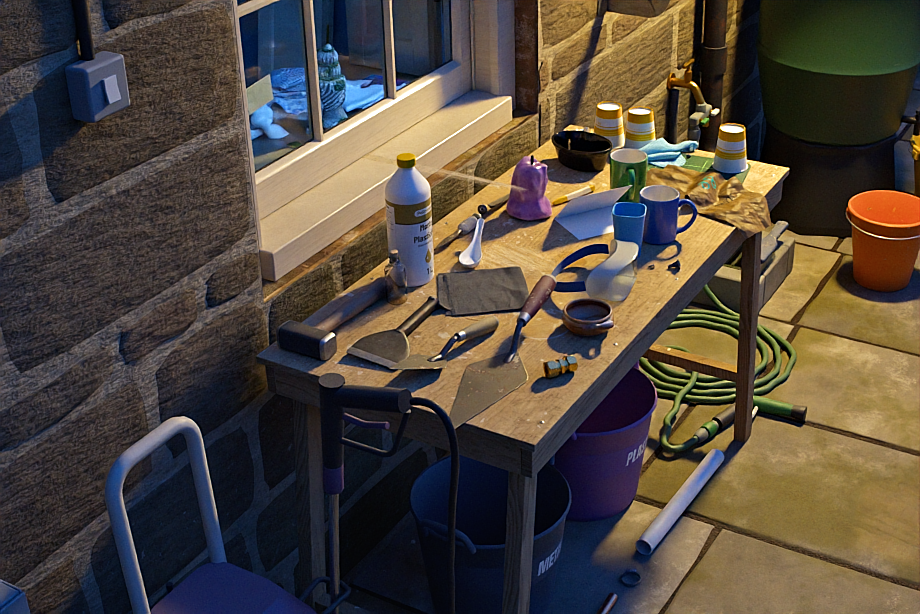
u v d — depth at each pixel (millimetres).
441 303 2445
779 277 3985
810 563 2914
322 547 2518
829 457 3255
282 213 2577
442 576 2690
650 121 3011
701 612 2790
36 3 1772
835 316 3850
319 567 2525
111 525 1954
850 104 4057
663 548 2977
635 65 3598
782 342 3708
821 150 4189
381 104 2840
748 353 3163
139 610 2021
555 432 2148
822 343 3723
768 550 2958
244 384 2387
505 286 2497
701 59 3958
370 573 2931
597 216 2758
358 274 2638
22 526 1976
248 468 2464
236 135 2215
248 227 2301
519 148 3114
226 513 2435
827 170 4216
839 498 3112
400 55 3220
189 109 2093
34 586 2034
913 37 4009
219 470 2384
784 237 4054
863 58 3971
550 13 3097
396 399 1913
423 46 3174
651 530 2970
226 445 2387
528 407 2152
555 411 2140
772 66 4144
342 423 2019
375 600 2853
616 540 3007
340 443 2033
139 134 2009
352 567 2887
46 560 2045
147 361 2151
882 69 3994
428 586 2888
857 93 4033
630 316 2398
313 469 2428
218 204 2211
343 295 2493
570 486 3004
